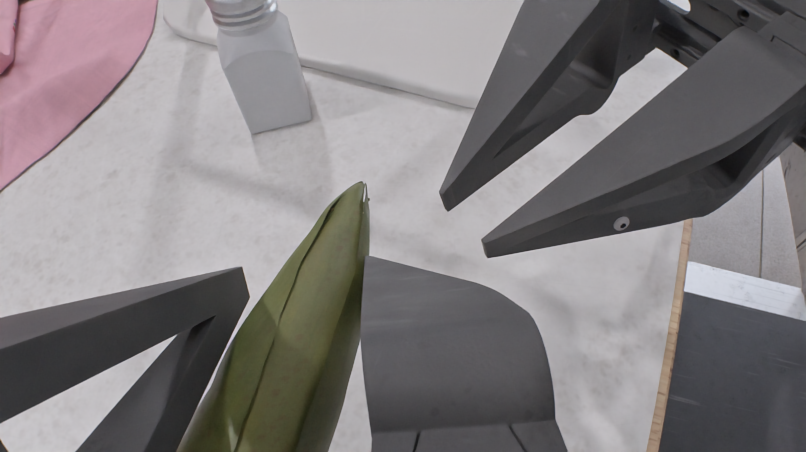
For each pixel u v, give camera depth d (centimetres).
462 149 11.9
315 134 31.2
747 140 9.0
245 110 29.7
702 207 11.6
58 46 40.0
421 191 27.9
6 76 38.1
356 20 36.6
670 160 9.2
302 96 30.0
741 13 10.8
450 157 29.3
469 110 31.6
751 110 8.5
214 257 26.2
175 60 37.3
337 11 37.5
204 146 31.3
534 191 27.4
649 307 22.9
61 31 41.5
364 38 35.1
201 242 26.8
